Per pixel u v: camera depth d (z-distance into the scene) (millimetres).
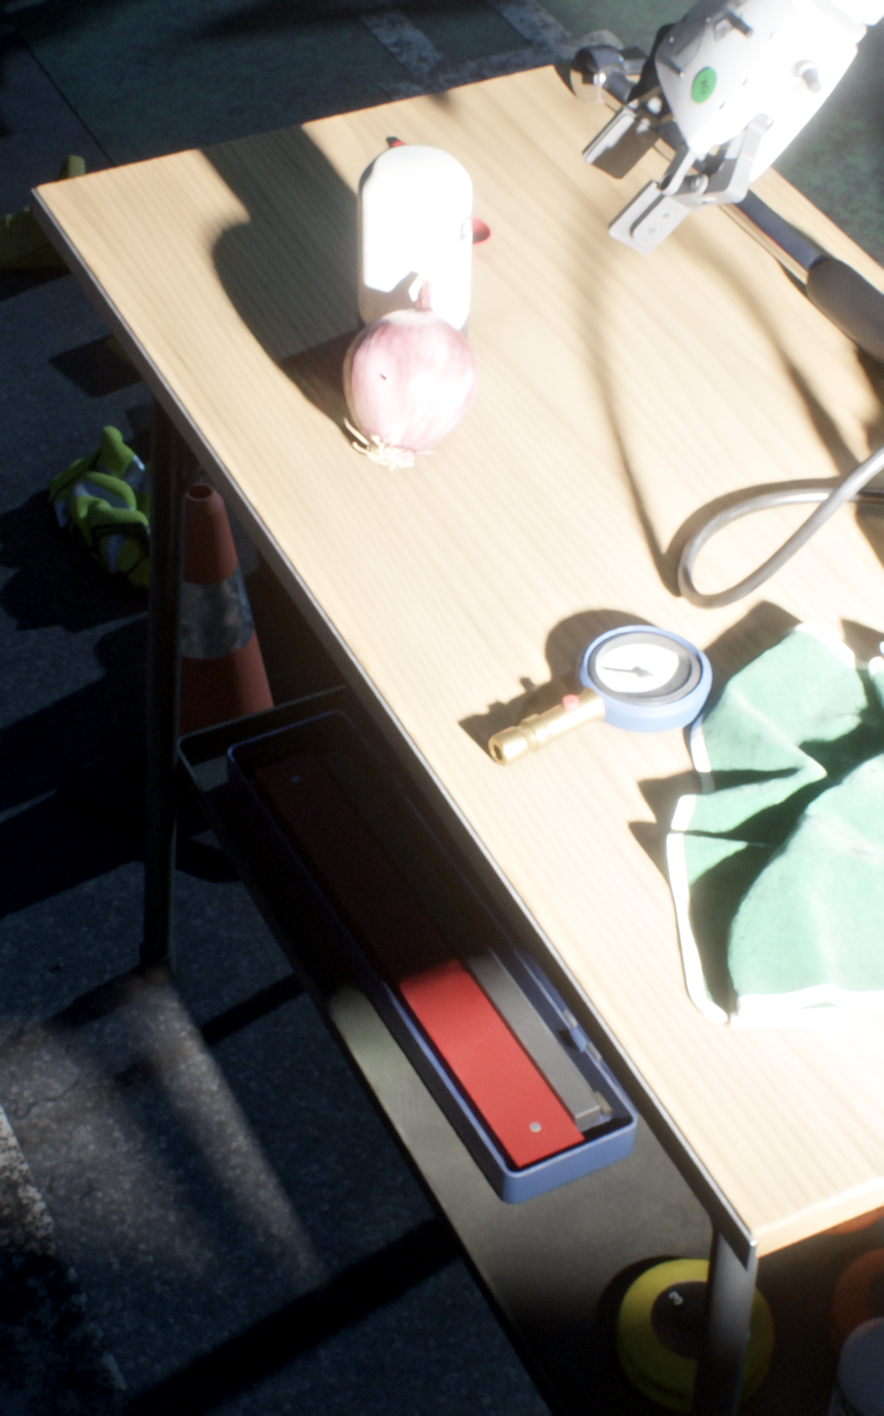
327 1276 1976
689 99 1428
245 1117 2088
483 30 3425
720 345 1571
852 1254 1708
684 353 1565
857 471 1273
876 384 1543
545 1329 1663
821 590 1401
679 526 1441
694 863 1233
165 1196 2029
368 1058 1827
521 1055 1804
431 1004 1837
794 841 1207
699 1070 1155
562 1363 1645
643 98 1482
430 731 1316
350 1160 2057
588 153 1504
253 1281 1972
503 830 1265
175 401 1530
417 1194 2033
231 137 3217
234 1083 2113
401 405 1442
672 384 1541
